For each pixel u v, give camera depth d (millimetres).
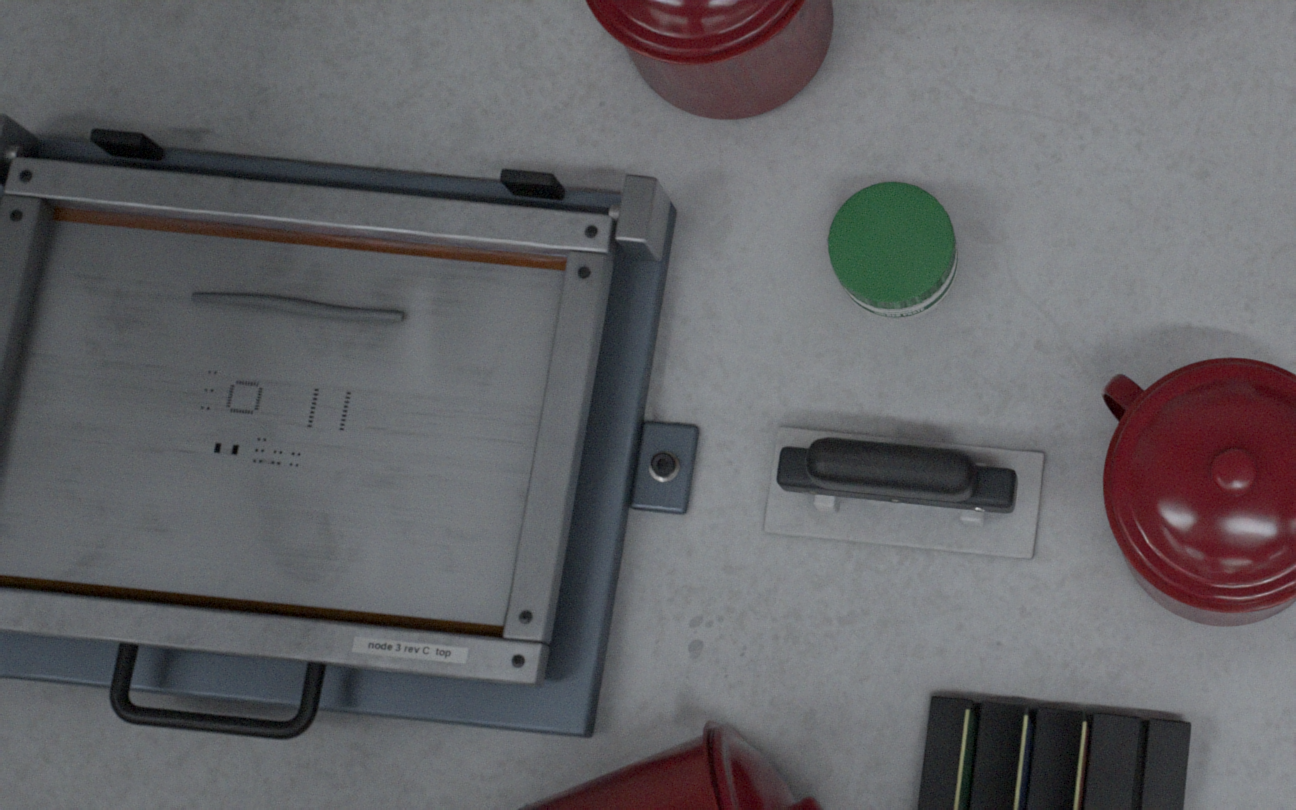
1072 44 1380
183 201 1295
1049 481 1312
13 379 1285
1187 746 1255
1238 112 1370
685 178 1357
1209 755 1274
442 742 1273
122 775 1267
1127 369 1329
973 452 1311
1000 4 1387
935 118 1368
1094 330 1335
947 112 1369
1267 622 1293
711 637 1289
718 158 1361
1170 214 1354
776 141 1364
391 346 1293
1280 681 1284
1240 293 1341
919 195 1305
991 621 1292
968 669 1285
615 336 1312
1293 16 1386
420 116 1366
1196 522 1171
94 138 1309
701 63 1254
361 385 1287
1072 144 1364
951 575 1298
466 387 1287
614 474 1292
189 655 1264
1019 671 1285
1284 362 1331
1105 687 1283
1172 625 1292
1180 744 1255
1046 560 1301
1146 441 1190
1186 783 1270
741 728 1276
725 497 1309
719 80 1295
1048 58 1378
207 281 1302
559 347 1275
